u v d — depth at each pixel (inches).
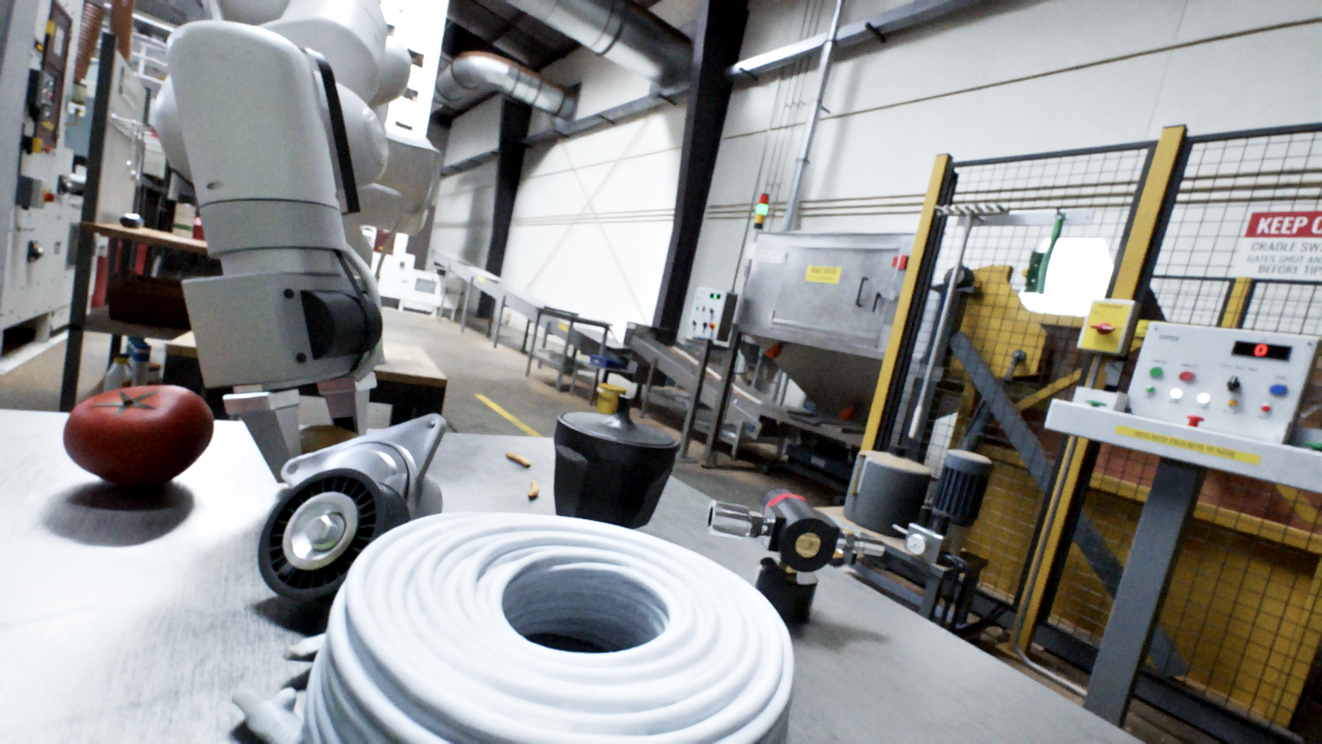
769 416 171.93
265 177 12.82
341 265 14.34
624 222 455.69
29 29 100.39
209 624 8.88
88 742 6.49
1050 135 216.60
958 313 96.93
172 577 9.84
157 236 79.81
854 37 284.30
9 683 6.97
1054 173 213.96
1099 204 200.44
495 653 6.36
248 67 12.55
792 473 178.30
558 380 234.41
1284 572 75.64
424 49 460.05
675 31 398.95
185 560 10.41
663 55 395.72
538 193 600.53
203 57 12.25
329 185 14.17
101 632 8.22
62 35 115.20
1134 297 78.02
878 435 105.97
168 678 7.67
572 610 9.87
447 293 510.82
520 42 593.08
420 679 5.56
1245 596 78.20
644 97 431.51
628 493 14.64
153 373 102.72
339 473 10.23
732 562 16.08
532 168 621.91
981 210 91.58
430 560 7.91
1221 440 57.72
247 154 12.64
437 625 6.61
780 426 178.65
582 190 511.71
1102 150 82.64
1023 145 223.82
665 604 8.73
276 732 6.78
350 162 14.96
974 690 11.93
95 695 7.14
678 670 6.82
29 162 109.34
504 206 649.35
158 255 267.09
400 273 484.15
